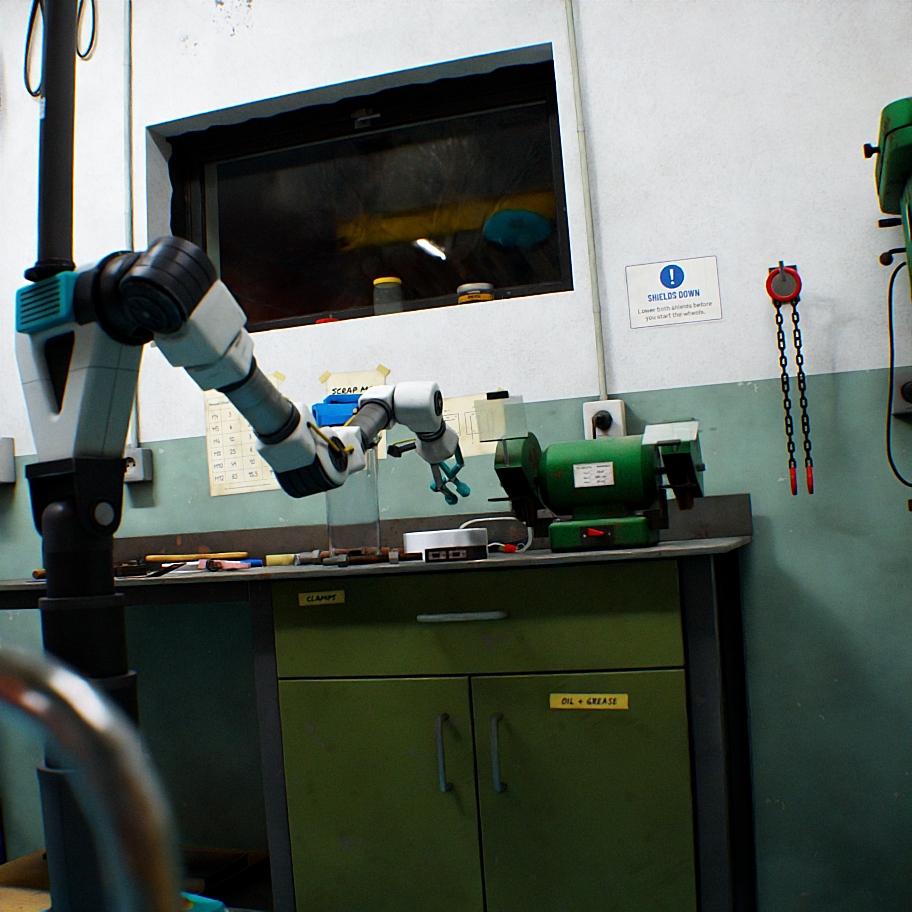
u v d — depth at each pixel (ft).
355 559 6.710
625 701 5.988
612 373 8.249
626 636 6.002
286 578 6.869
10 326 9.957
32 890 7.799
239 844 9.044
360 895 6.413
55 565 5.089
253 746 9.032
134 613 9.423
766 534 7.865
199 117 9.509
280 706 6.611
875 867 7.521
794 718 7.749
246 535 8.991
